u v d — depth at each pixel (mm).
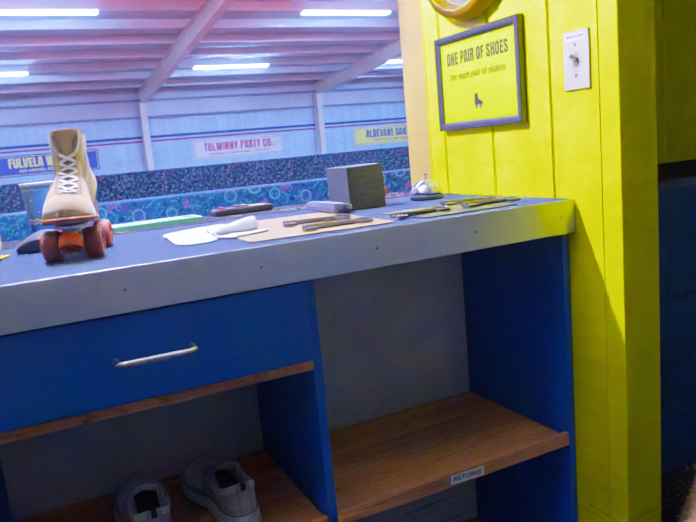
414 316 1741
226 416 1543
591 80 1324
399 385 1744
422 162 1922
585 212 1392
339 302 1640
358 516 1286
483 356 1765
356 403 1693
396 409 1748
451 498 1862
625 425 1382
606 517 1473
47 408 1001
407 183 7139
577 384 1492
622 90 1271
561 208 1398
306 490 1353
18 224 5533
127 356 1045
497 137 1608
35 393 991
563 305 1465
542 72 1441
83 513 1368
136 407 1075
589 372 1453
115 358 1034
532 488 1663
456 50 1683
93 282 1005
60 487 1397
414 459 1476
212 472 1303
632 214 1319
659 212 2122
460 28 1670
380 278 1683
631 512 1417
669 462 2282
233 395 1545
